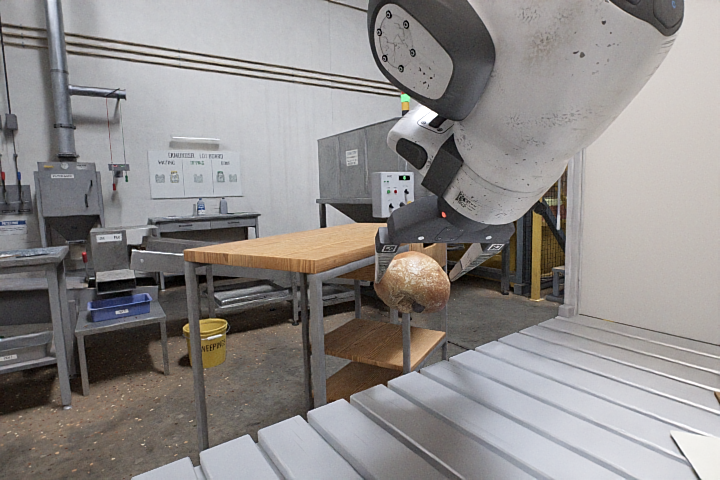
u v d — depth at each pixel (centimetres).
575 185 64.6
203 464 32.7
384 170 352.8
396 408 39.9
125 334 332.2
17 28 436.3
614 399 40.2
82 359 226.6
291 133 623.9
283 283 508.4
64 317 246.5
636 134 58.5
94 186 439.3
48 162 416.9
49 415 208.3
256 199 601.0
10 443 184.4
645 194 58.2
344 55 665.1
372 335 182.9
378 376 188.7
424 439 34.7
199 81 544.3
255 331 330.8
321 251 106.7
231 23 561.6
